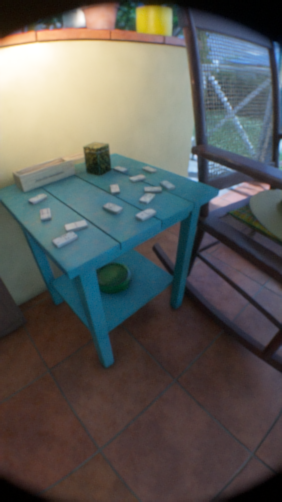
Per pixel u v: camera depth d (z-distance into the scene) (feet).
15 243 2.873
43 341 2.936
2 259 2.855
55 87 2.233
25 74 1.978
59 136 2.556
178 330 3.027
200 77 1.935
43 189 2.227
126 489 1.756
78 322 3.153
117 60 2.483
